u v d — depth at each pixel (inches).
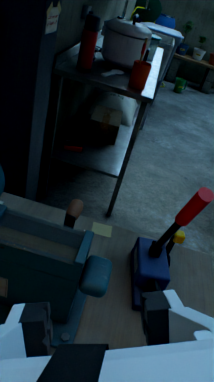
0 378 2.87
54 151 73.50
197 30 200.91
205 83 199.86
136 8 154.43
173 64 196.58
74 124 87.89
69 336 19.68
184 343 3.31
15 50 34.53
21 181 45.03
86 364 2.88
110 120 82.53
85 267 19.10
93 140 83.09
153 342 4.71
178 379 2.76
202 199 17.18
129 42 66.36
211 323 4.10
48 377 2.66
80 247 17.71
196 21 197.92
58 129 80.02
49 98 64.09
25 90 37.06
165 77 208.61
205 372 2.82
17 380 2.84
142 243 25.62
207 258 29.64
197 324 4.14
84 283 18.06
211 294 26.18
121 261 26.55
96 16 56.47
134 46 67.07
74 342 20.02
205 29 199.72
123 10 114.37
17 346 4.37
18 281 18.64
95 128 81.51
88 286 18.01
